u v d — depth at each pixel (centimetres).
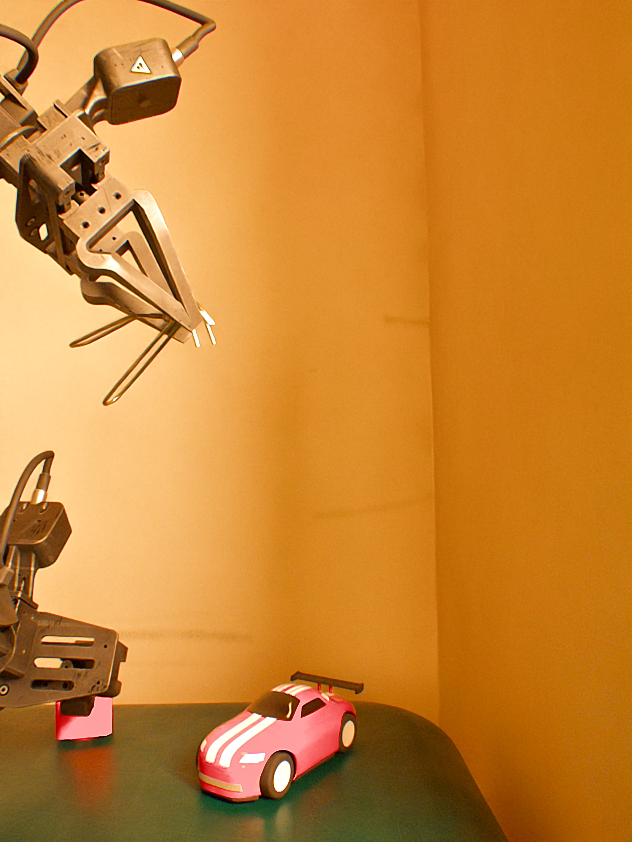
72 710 47.0
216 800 45.1
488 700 65.1
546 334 48.6
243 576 90.9
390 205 95.1
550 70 46.4
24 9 96.4
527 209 52.1
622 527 37.0
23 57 40.6
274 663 90.1
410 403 93.0
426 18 91.8
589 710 41.4
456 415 78.3
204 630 90.3
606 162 38.2
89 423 92.1
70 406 92.2
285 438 92.4
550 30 46.1
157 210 35.8
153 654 90.0
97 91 38.0
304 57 96.5
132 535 91.1
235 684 89.9
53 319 93.1
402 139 95.8
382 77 96.5
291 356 93.2
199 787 47.1
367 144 95.7
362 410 92.9
